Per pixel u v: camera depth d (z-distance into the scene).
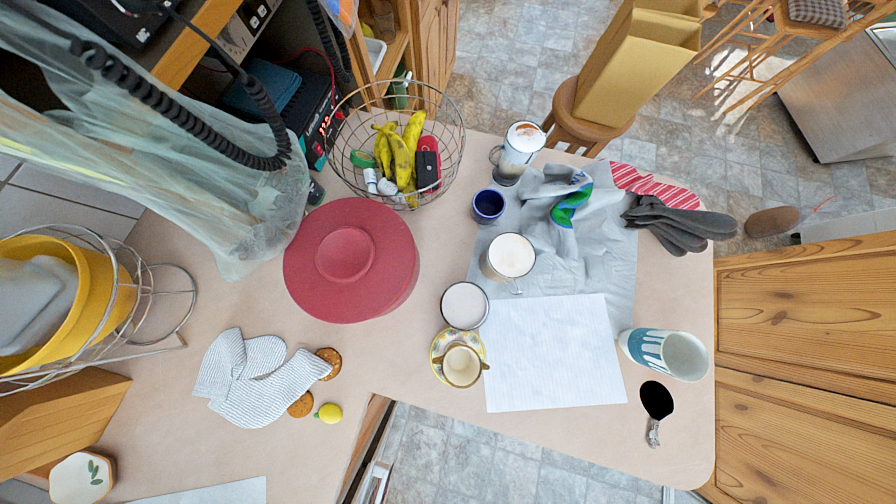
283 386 0.405
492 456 1.127
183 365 0.416
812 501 0.721
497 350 0.426
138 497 0.368
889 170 1.546
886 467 0.628
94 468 0.372
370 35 0.823
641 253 0.474
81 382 0.368
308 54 0.449
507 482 1.101
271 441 0.388
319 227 0.372
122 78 0.152
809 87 1.517
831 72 1.431
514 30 1.846
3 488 0.363
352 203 0.384
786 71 1.351
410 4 0.814
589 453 0.387
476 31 1.841
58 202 0.382
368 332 0.432
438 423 1.160
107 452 0.382
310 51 0.435
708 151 1.574
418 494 1.087
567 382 0.413
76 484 0.367
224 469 0.378
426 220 0.489
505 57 1.774
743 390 0.948
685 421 0.399
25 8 0.116
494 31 1.842
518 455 1.129
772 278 0.962
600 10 1.910
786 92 1.612
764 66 1.769
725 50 1.808
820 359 0.791
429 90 1.228
